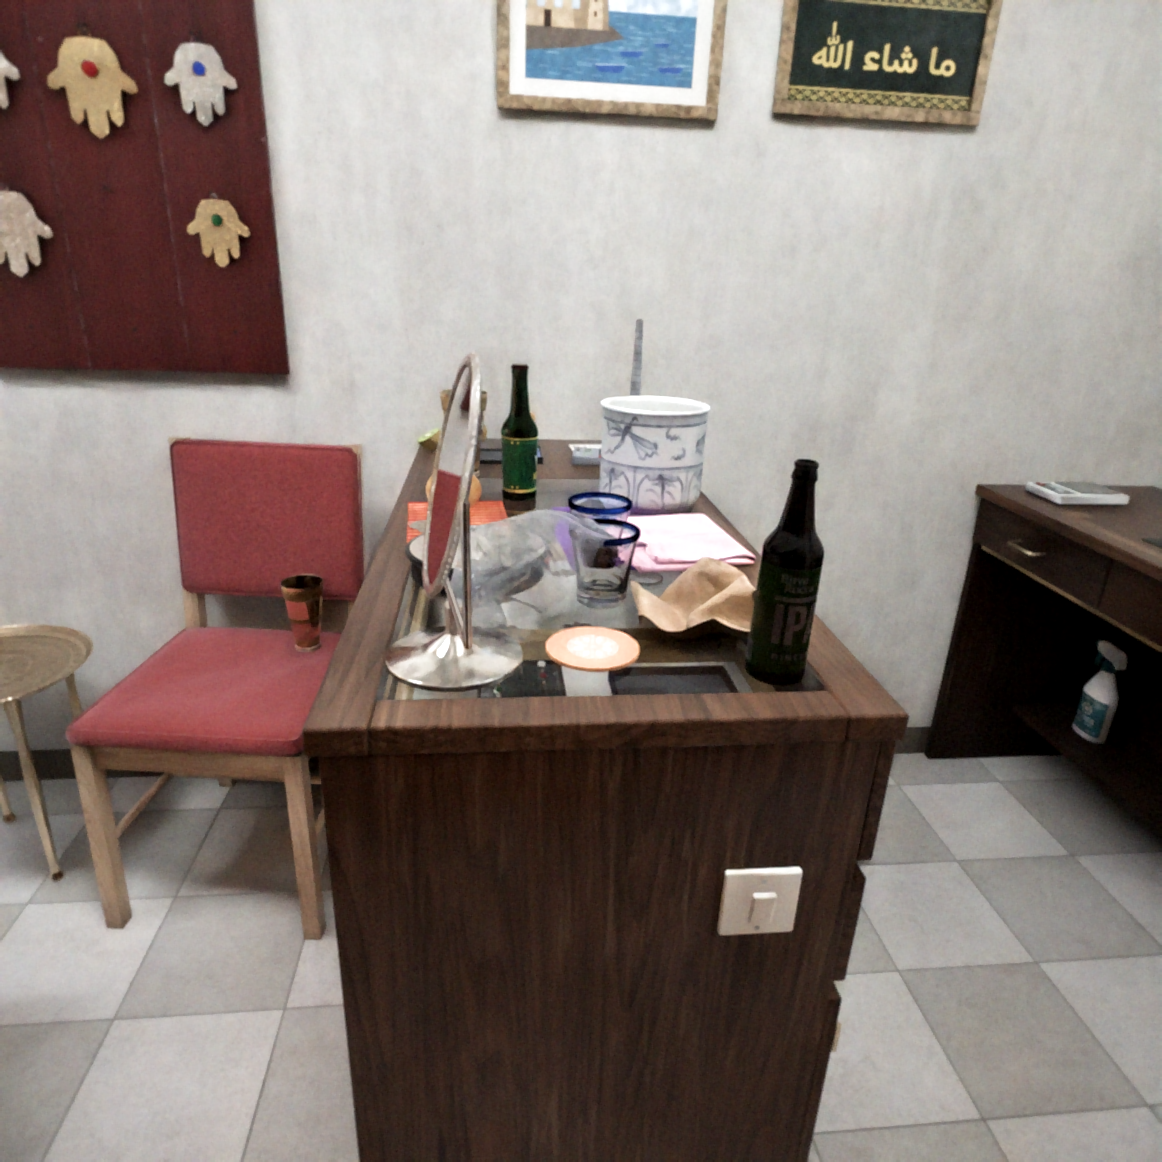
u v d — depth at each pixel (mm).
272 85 1565
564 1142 922
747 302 1812
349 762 705
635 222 1725
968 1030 1471
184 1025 1423
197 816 1955
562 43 1582
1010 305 1877
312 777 1780
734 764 749
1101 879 1861
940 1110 1327
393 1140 890
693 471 1278
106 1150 1221
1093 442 2028
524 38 1572
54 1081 1319
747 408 1902
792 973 859
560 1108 900
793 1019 886
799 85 1653
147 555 1882
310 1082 1333
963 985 1565
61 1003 1456
